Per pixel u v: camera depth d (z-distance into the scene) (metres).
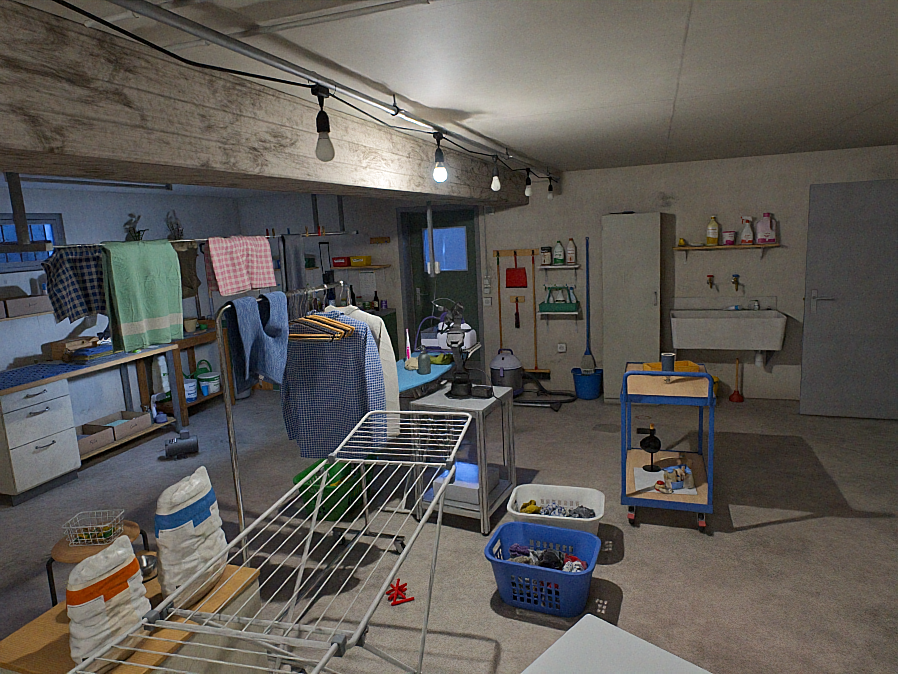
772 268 5.504
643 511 3.635
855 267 4.854
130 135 1.472
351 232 4.574
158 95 1.554
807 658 2.374
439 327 4.414
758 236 5.376
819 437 4.665
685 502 3.336
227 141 1.805
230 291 3.292
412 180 3.181
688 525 3.442
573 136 3.547
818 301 4.991
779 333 5.094
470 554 3.258
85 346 5.087
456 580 3.024
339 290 7.046
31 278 4.894
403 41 1.603
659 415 5.383
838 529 3.315
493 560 2.729
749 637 2.508
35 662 1.684
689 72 2.117
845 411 5.060
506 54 1.776
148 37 1.468
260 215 7.225
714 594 2.804
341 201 4.568
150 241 2.774
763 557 3.084
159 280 2.791
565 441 4.866
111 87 1.420
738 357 5.733
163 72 1.569
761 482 3.941
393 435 3.040
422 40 1.603
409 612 2.790
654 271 5.421
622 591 2.864
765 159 5.370
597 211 5.927
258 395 6.798
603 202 5.893
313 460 4.742
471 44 1.661
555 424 5.289
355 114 2.550
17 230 2.267
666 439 4.793
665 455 4.034
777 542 3.217
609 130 3.385
